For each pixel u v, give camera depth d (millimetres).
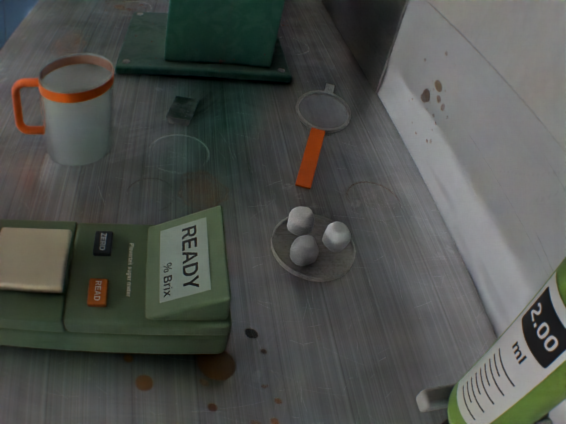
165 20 775
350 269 477
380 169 605
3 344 324
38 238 342
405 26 656
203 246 362
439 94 574
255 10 637
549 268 385
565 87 303
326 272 462
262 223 497
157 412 332
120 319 325
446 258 516
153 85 642
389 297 461
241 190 525
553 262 380
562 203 372
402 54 669
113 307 331
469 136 513
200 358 375
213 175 533
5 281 307
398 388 390
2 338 317
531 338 120
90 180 488
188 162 540
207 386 358
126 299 338
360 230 519
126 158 524
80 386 330
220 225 373
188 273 348
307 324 420
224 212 496
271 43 680
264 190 533
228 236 474
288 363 389
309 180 551
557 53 307
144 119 582
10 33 1765
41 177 475
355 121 675
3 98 561
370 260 491
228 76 685
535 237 406
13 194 449
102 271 350
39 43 682
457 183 537
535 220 407
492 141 472
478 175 497
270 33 668
